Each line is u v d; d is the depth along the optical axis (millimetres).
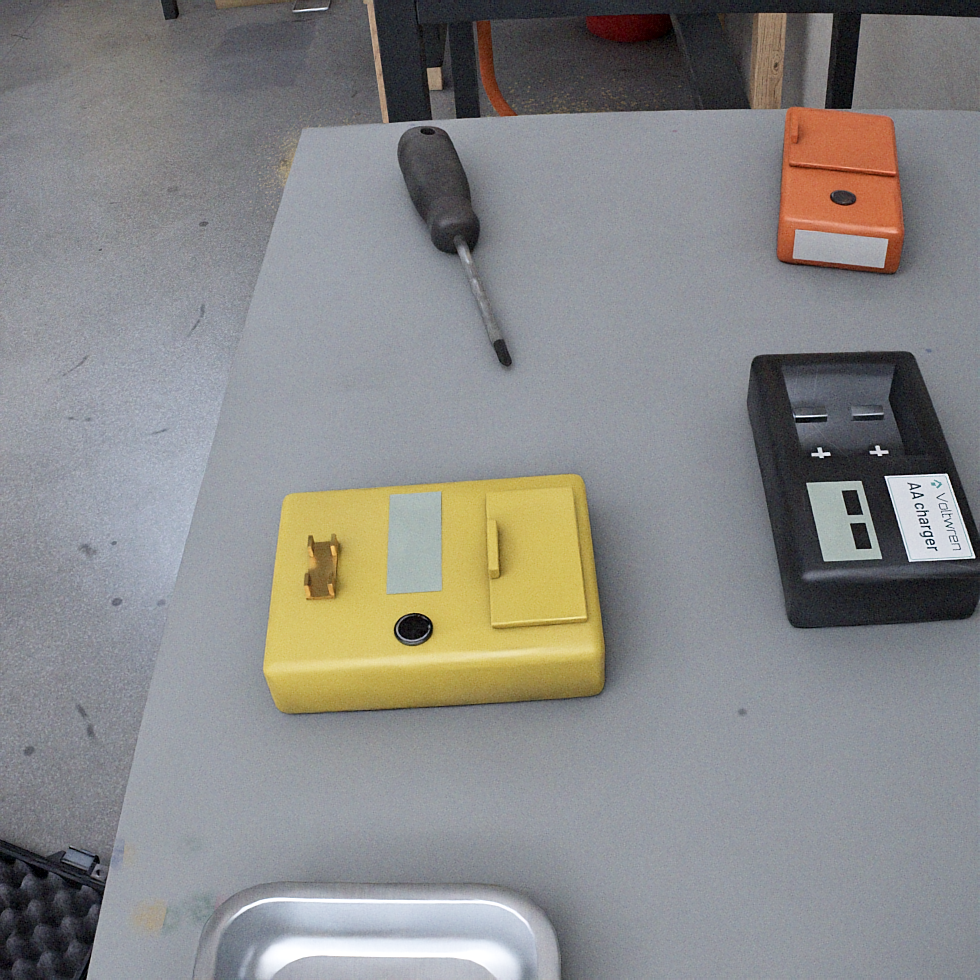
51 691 1538
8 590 1675
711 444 510
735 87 917
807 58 1952
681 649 433
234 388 560
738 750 400
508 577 421
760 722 407
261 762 410
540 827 385
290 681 406
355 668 404
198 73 2903
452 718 419
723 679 422
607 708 417
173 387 1985
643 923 357
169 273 2238
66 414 1956
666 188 662
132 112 2775
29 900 1280
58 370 2047
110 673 1555
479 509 451
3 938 1248
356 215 663
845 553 419
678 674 425
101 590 1665
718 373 543
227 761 411
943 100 1265
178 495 1795
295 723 422
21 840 1371
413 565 433
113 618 1626
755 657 428
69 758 1458
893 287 583
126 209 2432
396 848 383
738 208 643
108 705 1517
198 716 426
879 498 437
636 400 534
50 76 3002
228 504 504
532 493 450
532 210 654
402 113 856
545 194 665
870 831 372
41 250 2347
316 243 645
